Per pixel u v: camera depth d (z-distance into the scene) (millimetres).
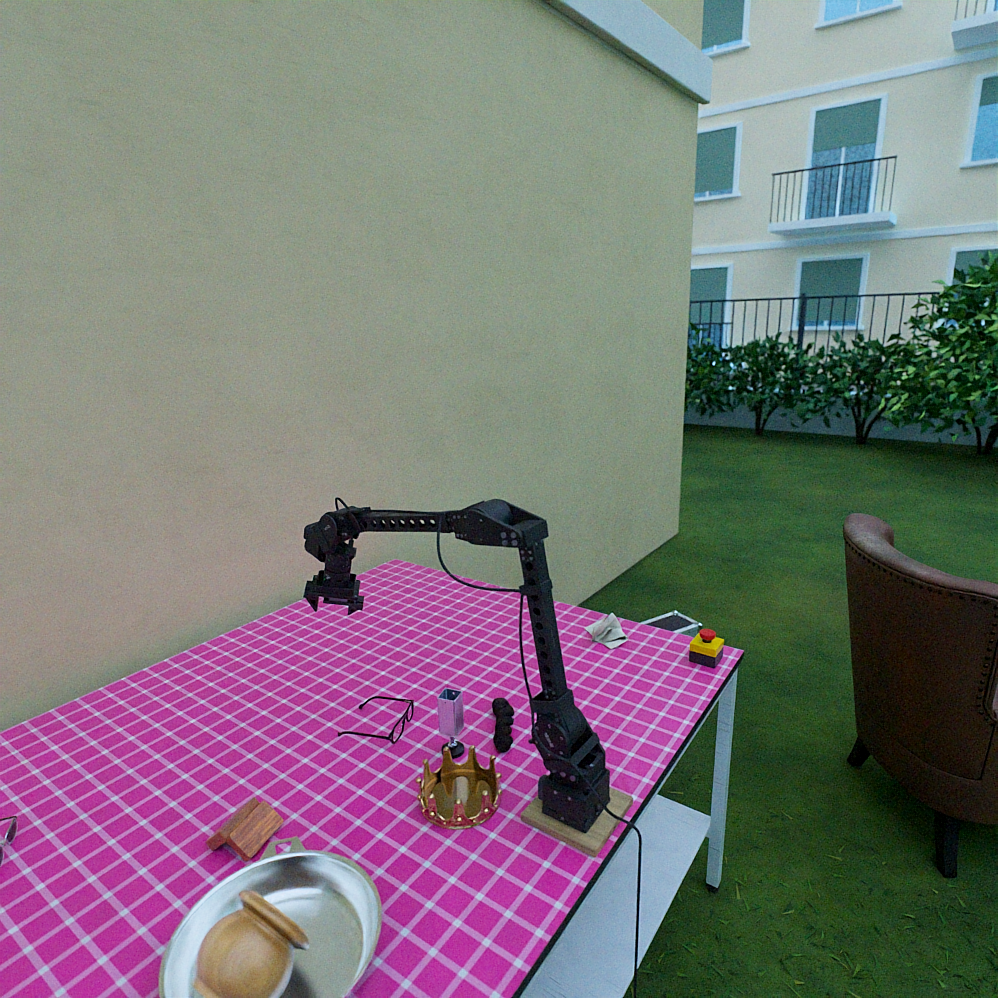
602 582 4044
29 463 1499
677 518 4950
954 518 5165
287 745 1389
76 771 1327
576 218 3224
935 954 1711
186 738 1423
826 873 1965
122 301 1610
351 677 1646
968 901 1860
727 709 1741
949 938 1753
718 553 4569
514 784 1254
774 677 3015
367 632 1881
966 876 1941
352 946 930
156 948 945
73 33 1452
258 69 1807
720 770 1798
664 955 1729
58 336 1510
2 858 1105
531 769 1294
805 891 1906
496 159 2674
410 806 1205
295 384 2046
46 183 1450
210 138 1727
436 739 1395
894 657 1933
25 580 1525
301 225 1984
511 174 2766
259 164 1848
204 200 1737
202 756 1362
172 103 1639
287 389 2025
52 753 1385
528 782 1258
